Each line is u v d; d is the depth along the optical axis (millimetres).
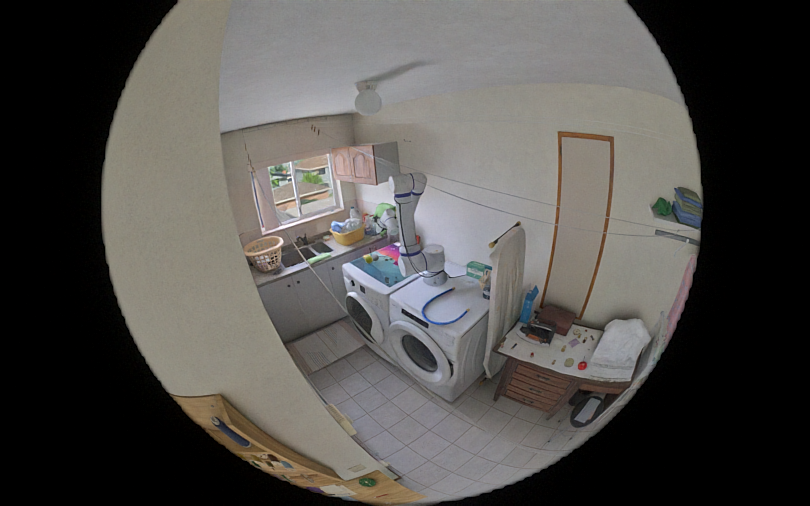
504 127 1687
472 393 1680
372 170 2498
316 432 360
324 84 1195
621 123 989
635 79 632
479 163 1941
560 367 1059
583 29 404
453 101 1957
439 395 1675
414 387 1855
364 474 525
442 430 1321
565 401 960
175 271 199
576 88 1172
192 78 182
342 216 3410
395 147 2596
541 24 470
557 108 1330
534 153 1562
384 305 1909
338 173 3078
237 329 262
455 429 1309
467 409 1507
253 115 1608
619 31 291
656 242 884
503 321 1645
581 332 1274
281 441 290
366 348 2423
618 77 735
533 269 1759
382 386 1890
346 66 930
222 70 552
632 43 304
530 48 704
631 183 1026
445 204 2326
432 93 2000
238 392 248
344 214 3429
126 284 119
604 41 417
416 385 1878
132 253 141
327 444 383
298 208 3078
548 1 325
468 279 1952
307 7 374
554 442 753
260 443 184
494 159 1828
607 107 1038
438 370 1539
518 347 1365
